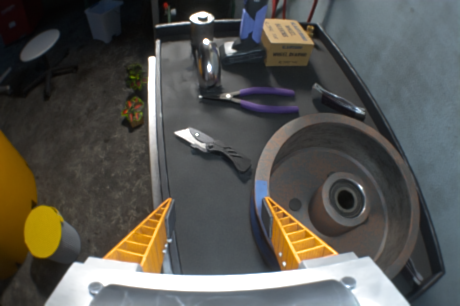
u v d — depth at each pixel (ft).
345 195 0.998
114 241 3.815
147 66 6.130
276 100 1.561
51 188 4.093
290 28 1.705
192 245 1.056
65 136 4.766
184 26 1.799
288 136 1.003
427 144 1.231
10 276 2.857
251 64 1.723
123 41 6.681
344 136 1.145
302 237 0.448
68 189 4.163
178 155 1.286
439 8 0.864
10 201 2.868
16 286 2.798
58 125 4.898
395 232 0.945
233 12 3.171
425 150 1.254
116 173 4.492
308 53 1.696
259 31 1.521
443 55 0.964
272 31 1.645
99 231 3.857
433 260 1.025
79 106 5.240
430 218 1.111
